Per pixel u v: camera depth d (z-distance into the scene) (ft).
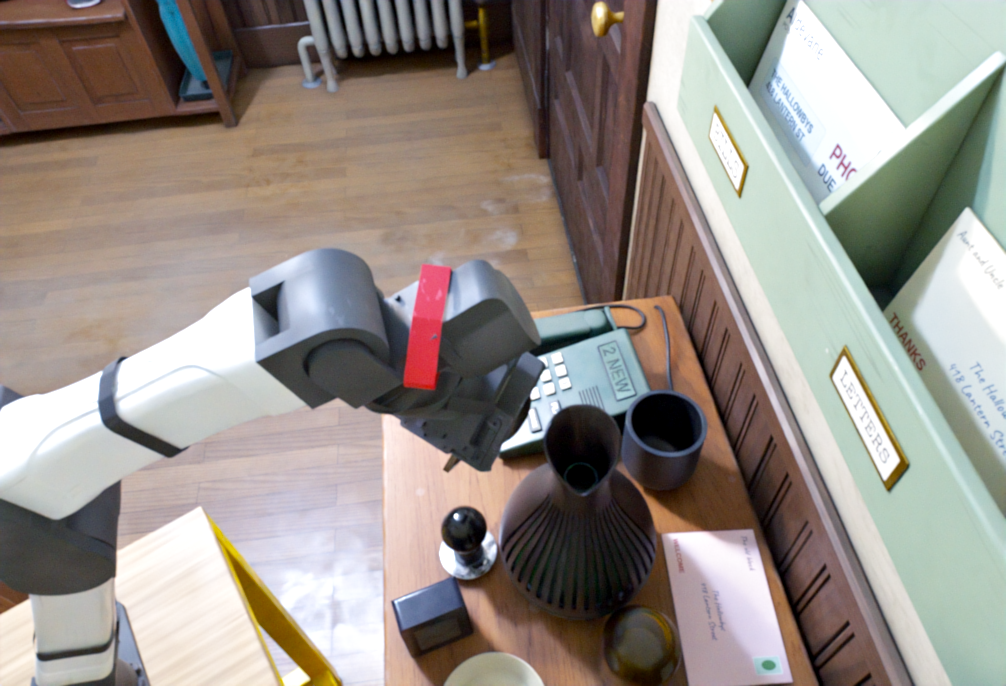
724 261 2.955
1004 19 1.310
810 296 1.581
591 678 2.429
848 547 2.169
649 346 3.307
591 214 6.163
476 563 2.656
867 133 1.728
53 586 1.592
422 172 8.191
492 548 2.689
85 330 6.882
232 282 7.204
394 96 9.177
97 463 1.426
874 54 1.701
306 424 6.104
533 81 8.250
